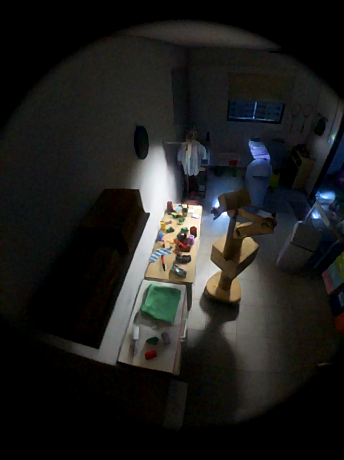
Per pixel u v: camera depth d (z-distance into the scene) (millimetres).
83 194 861
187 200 3831
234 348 2068
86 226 802
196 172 2959
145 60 1375
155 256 2029
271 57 3002
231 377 1854
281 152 4385
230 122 4108
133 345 1360
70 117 707
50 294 619
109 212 860
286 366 1865
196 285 2675
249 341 2108
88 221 825
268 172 3085
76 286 641
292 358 1916
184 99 3408
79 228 803
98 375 408
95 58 775
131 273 1543
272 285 2600
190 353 2061
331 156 3148
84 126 805
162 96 1972
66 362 426
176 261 1953
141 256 1759
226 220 3589
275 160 4566
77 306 588
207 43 2214
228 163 4586
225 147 4564
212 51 3142
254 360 1955
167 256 2026
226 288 2301
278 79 3256
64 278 665
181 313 1558
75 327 545
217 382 1830
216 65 3322
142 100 1437
